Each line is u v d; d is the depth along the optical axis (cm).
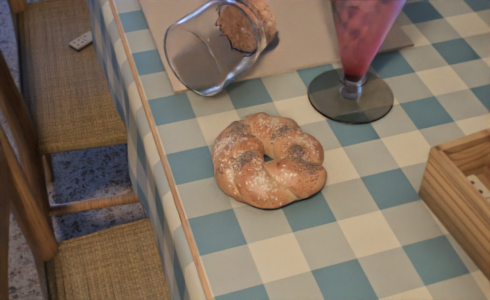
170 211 51.3
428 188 49.9
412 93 60.0
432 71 62.2
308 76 61.6
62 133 99.8
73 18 120.9
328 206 50.7
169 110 58.2
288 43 64.5
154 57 63.4
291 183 49.4
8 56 186.6
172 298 56.8
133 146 64.0
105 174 155.7
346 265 47.0
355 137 56.0
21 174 74.2
